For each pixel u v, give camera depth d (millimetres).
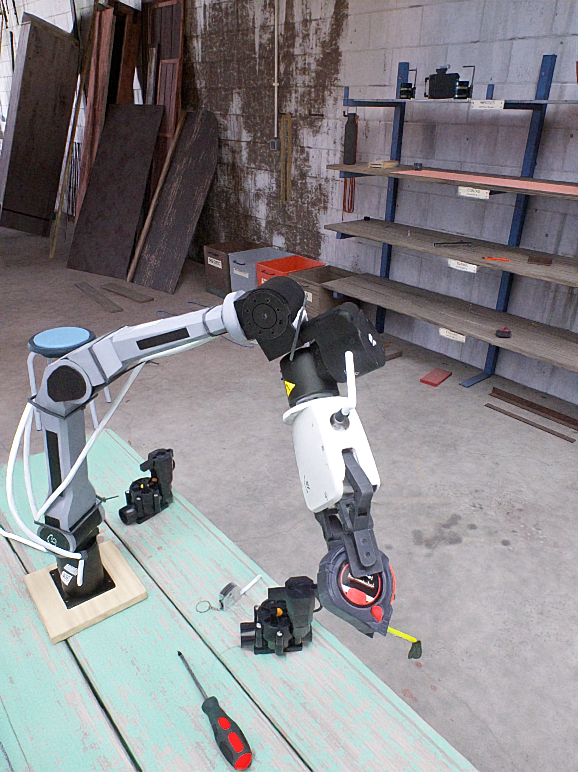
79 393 686
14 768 680
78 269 5521
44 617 857
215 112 4936
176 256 4911
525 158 2961
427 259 3670
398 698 768
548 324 3169
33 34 6004
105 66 5354
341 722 737
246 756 670
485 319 3176
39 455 1279
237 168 4920
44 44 6103
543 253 2989
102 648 831
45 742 708
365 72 3628
